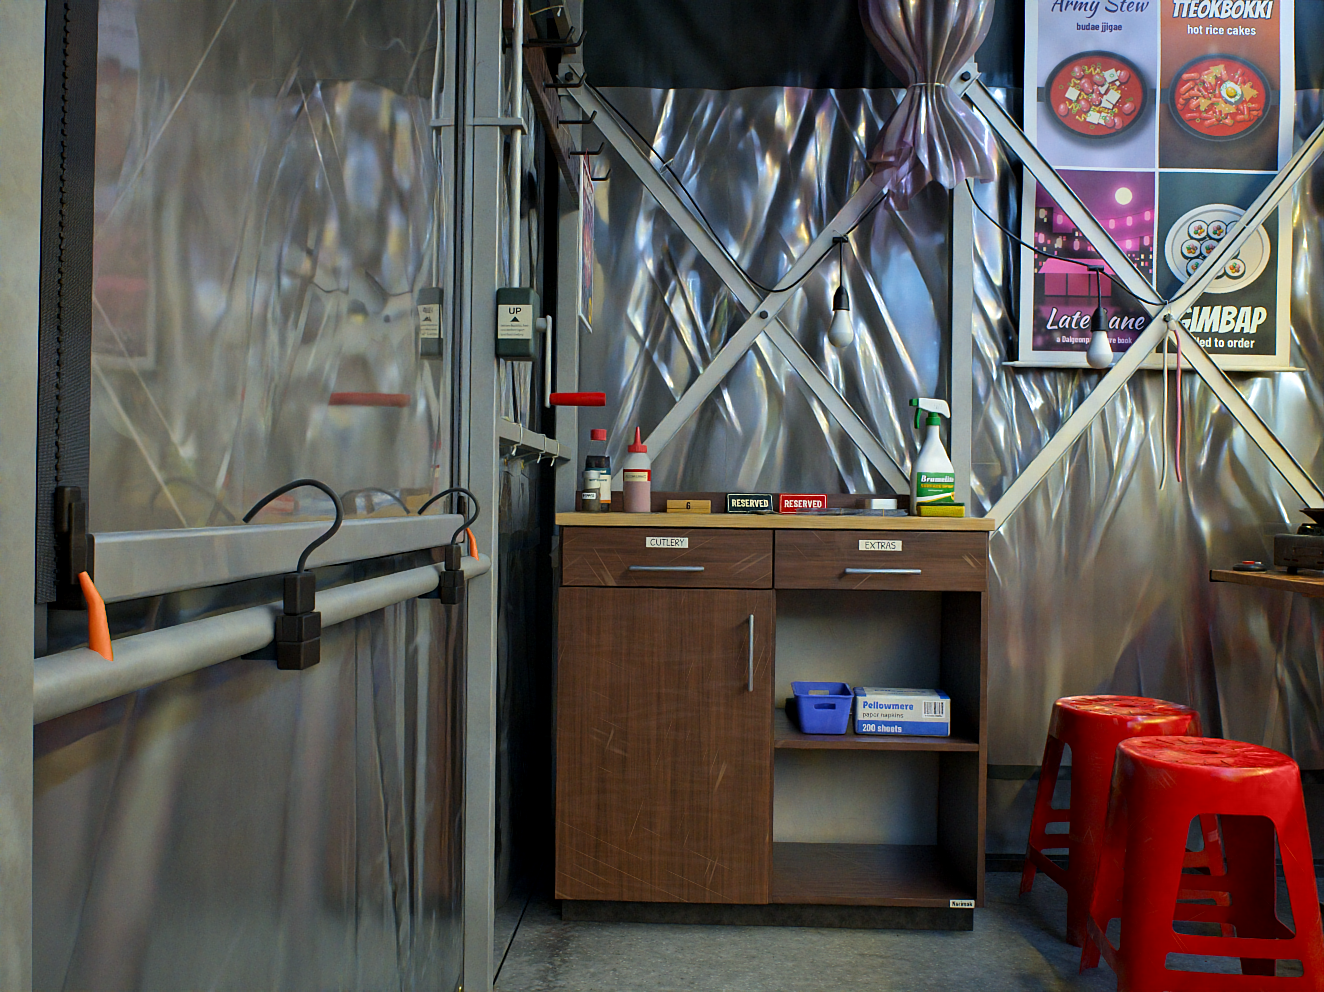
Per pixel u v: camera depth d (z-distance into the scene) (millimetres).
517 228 1745
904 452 3144
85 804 721
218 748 922
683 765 2346
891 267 3147
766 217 3162
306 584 856
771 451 3158
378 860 1384
